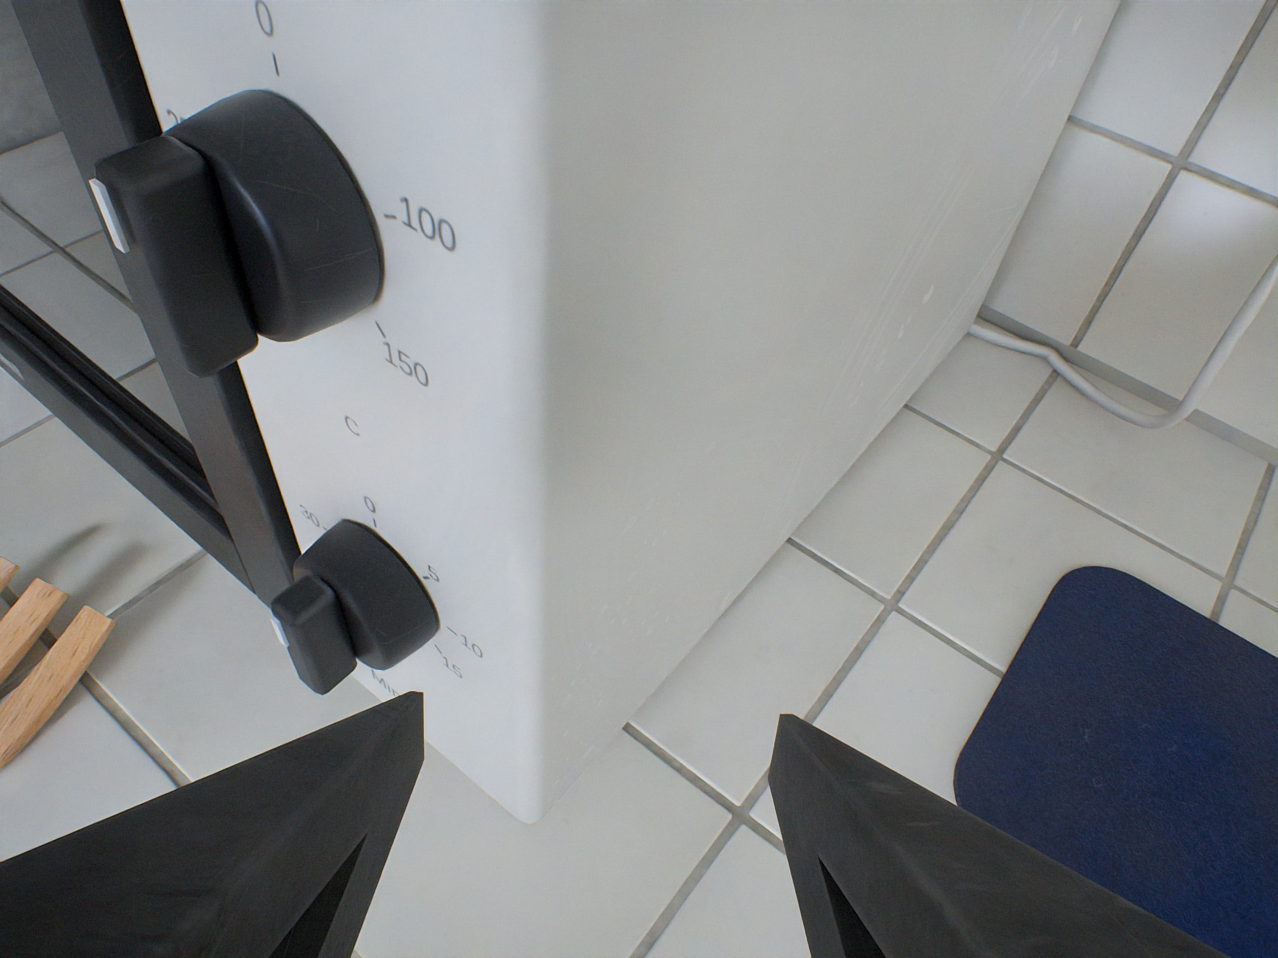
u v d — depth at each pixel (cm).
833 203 17.3
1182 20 32.5
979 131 23.4
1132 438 39.5
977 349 42.7
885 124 17.3
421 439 14.4
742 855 26.2
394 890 24.7
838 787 8.5
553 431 12.9
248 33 10.9
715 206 13.3
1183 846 27.1
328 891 8.3
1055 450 38.6
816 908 9.0
